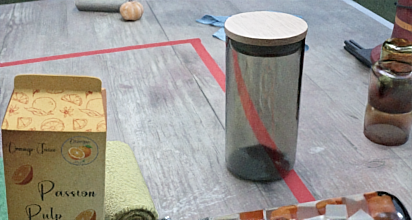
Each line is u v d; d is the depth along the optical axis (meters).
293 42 0.609
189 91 0.950
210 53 1.107
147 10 1.375
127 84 0.980
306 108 0.888
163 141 0.802
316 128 0.829
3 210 0.650
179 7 1.393
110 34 1.220
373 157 0.754
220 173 0.726
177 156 0.765
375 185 0.695
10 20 1.336
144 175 0.724
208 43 1.158
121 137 0.813
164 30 1.236
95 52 1.122
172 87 0.966
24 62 1.083
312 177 0.714
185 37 1.192
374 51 1.015
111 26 1.269
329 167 0.734
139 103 0.912
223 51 1.115
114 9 1.355
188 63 1.062
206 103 0.909
